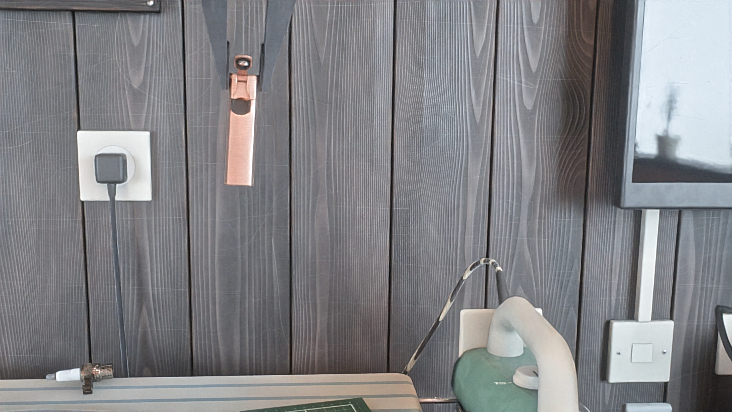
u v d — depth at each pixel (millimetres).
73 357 897
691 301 949
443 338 931
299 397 783
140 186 861
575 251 926
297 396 785
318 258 901
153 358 906
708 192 834
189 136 866
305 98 869
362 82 871
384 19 861
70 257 878
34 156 856
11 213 864
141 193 862
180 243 886
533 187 909
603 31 884
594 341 947
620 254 931
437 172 896
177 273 891
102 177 833
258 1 847
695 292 947
